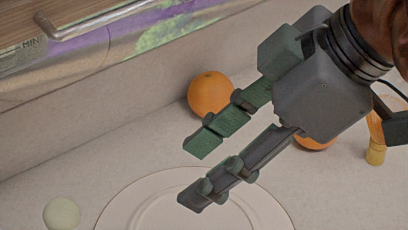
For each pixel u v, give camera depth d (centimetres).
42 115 110.4
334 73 63.1
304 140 116.1
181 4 114.0
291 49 64.8
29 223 108.7
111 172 115.3
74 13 71.3
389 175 116.1
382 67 63.7
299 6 129.6
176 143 119.5
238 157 69.7
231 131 77.6
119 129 121.2
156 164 116.5
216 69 126.8
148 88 120.0
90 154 117.6
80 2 70.9
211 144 79.0
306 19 68.6
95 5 72.2
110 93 115.8
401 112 69.2
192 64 122.6
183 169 115.3
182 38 117.8
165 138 120.1
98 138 119.8
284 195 113.1
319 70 62.8
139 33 112.5
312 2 131.0
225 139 120.3
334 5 135.1
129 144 119.1
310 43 65.1
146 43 114.6
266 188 113.9
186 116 123.4
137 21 110.9
